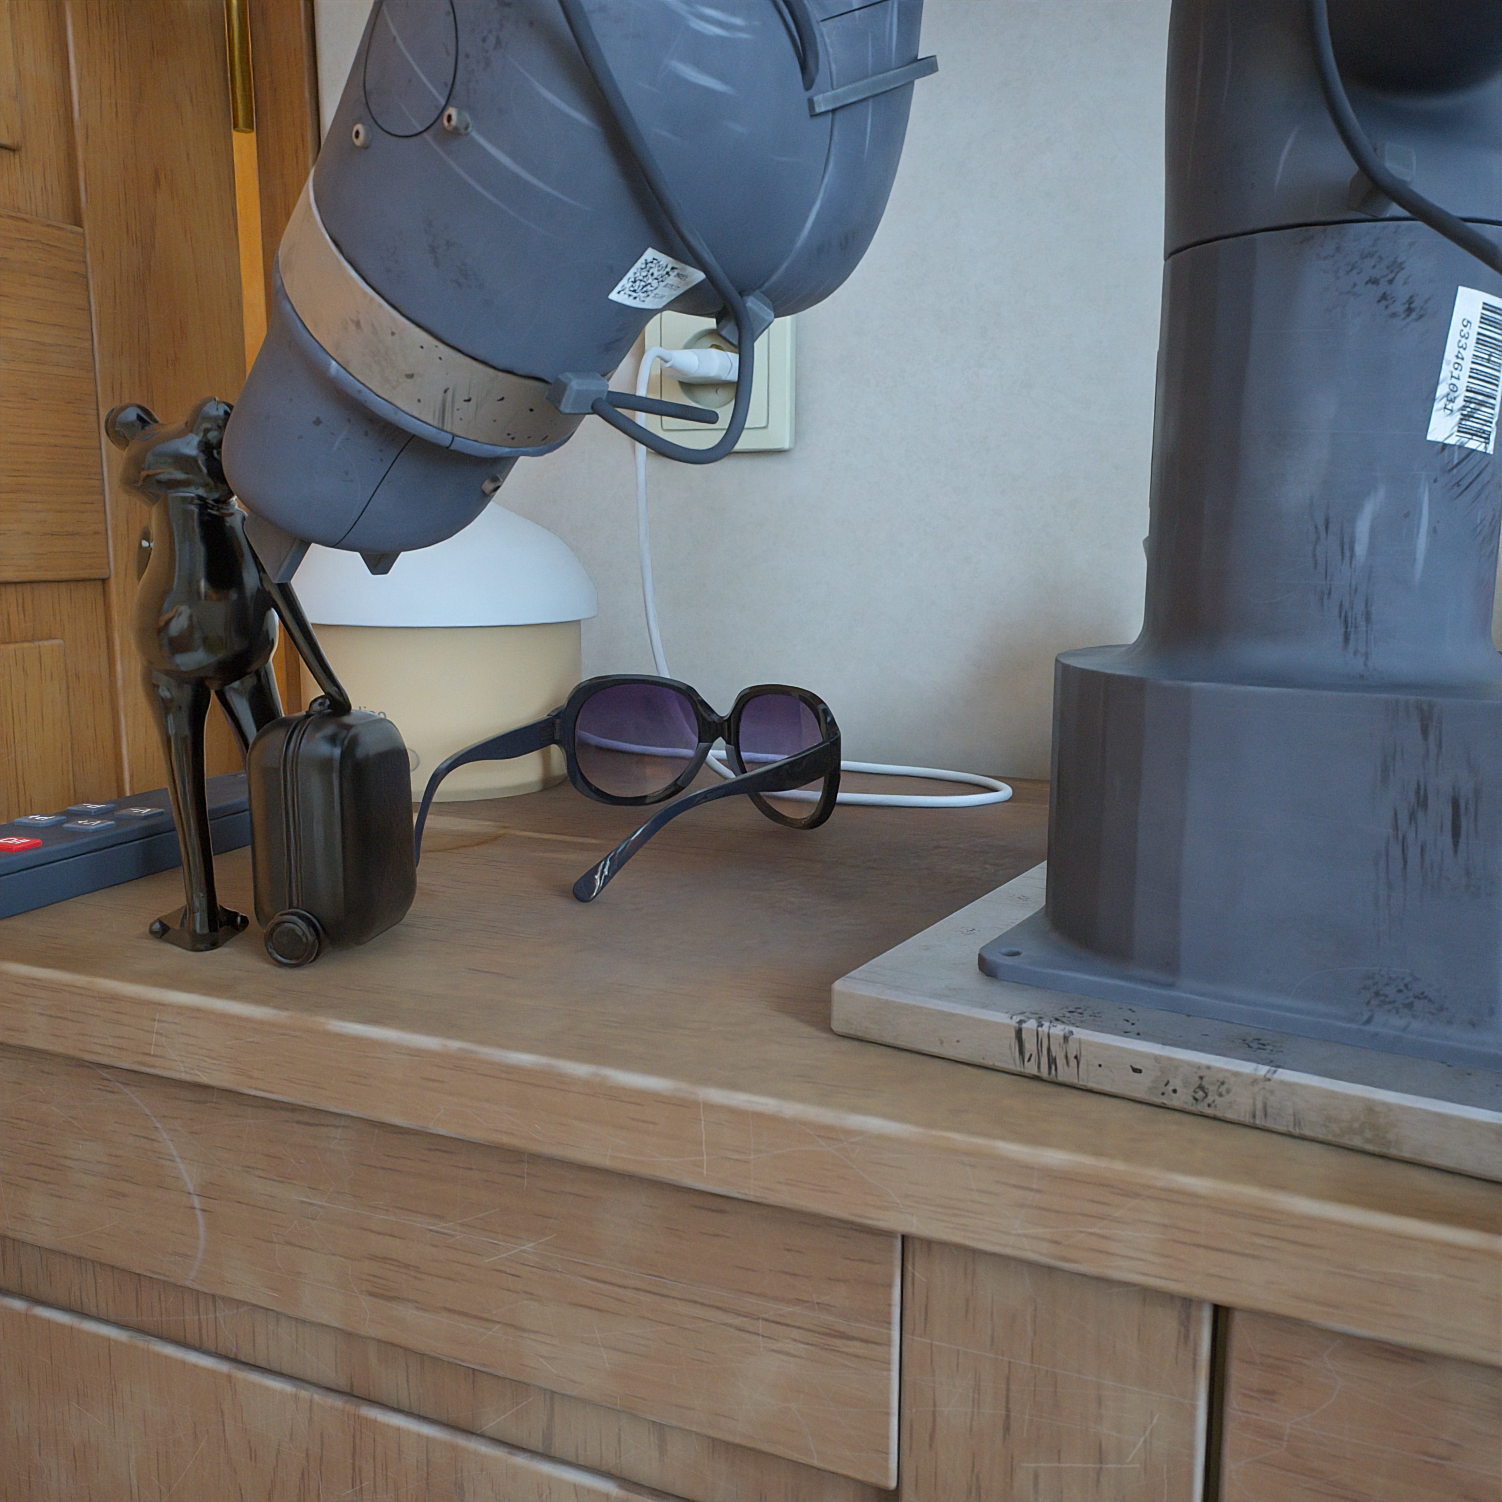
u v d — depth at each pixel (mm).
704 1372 339
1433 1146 276
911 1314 315
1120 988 328
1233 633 330
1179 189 337
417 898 470
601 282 291
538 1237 354
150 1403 424
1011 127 659
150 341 782
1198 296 331
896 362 697
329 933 398
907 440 700
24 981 398
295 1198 385
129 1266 416
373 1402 393
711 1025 354
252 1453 409
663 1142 320
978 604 697
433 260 283
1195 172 330
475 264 282
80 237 738
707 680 764
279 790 392
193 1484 421
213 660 401
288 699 883
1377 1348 275
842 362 708
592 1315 350
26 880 451
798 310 342
